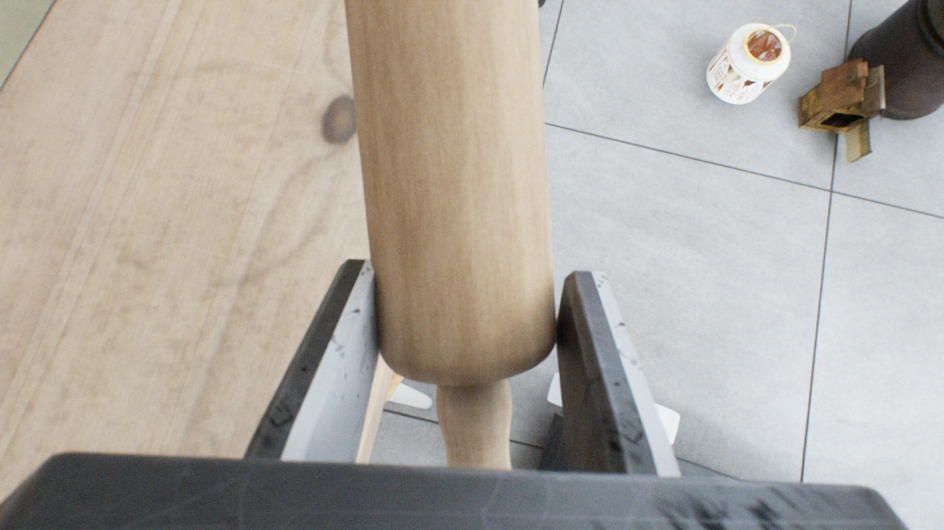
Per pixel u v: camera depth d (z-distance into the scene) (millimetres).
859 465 897
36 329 177
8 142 190
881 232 985
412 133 96
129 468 53
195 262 184
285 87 198
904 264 973
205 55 200
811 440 902
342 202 190
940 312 957
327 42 203
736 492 55
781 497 55
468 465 117
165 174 190
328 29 204
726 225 976
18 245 182
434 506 52
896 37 926
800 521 53
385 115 98
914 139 1027
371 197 105
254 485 53
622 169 990
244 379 176
